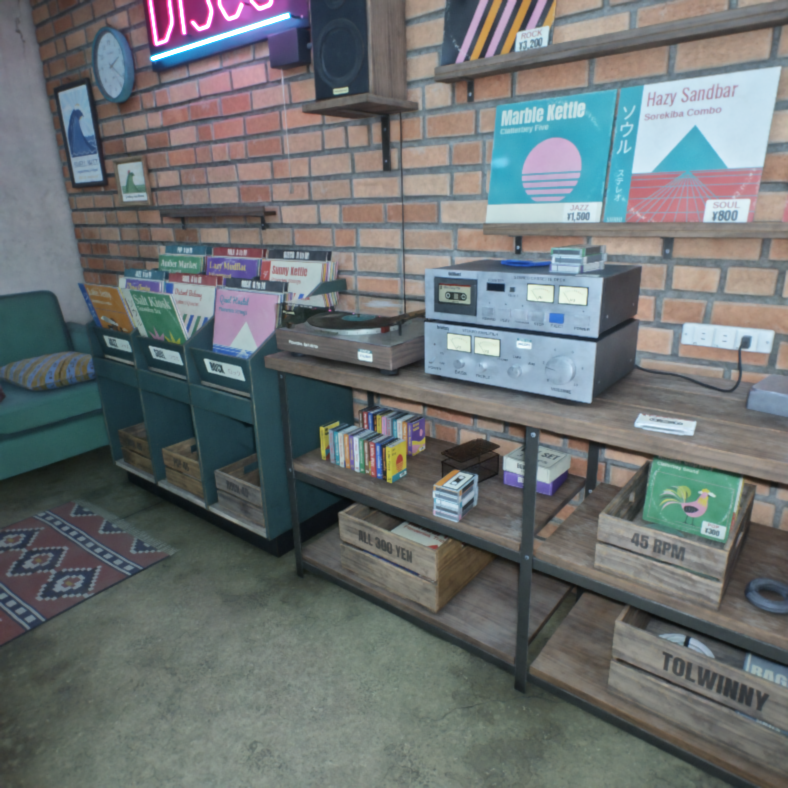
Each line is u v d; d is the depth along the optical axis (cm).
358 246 198.8
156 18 226.9
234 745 134.4
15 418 237.1
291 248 219.5
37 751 134.4
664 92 129.2
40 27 286.7
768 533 135.9
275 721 140.3
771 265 127.4
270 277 213.6
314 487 210.4
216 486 219.4
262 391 183.4
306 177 205.1
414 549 160.1
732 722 117.3
